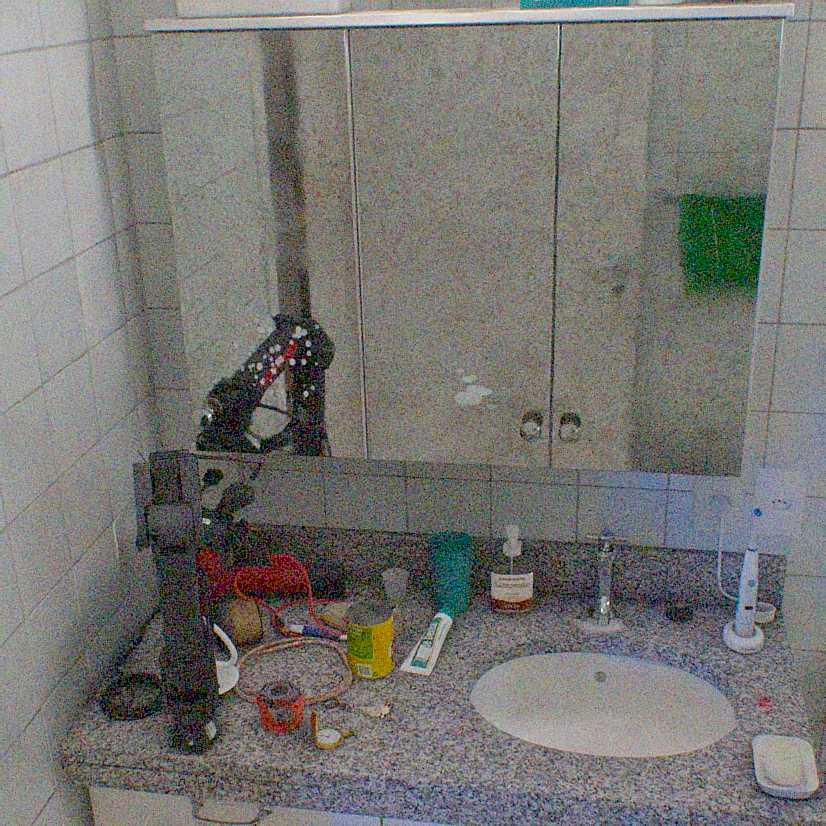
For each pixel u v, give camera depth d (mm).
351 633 1781
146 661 1864
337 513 2065
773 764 1533
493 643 1881
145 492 1509
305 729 1684
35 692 1641
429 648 1844
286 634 1923
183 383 2021
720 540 1844
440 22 1566
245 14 1624
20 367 1560
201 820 1688
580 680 1921
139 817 1765
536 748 1627
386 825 1678
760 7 1484
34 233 1583
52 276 1639
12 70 1507
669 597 1980
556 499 1972
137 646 1906
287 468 2048
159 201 1896
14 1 1505
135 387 1950
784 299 1767
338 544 2064
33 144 1570
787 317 1777
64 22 1643
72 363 1715
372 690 1770
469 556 1931
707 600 1969
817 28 1611
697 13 1501
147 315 1982
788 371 1809
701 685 1829
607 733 1907
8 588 1553
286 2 1607
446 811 1582
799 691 1733
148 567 2042
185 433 2060
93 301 1774
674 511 1940
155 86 1822
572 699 1930
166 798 1739
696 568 1949
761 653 1830
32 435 1601
